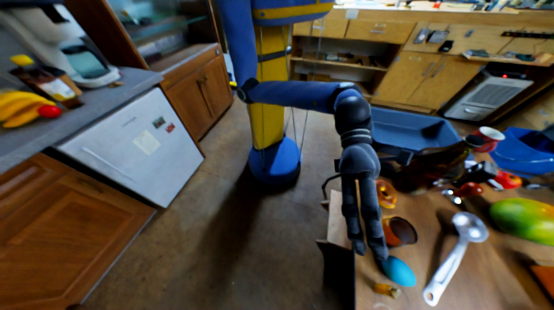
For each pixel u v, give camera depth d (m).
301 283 0.949
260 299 0.905
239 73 0.578
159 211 1.248
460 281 0.407
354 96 0.330
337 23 1.654
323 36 1.796
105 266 0.978
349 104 0.320
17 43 0.760
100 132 0.715
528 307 0.374
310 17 0.575
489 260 0.436
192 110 1.488
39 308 0.691
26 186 0.576
